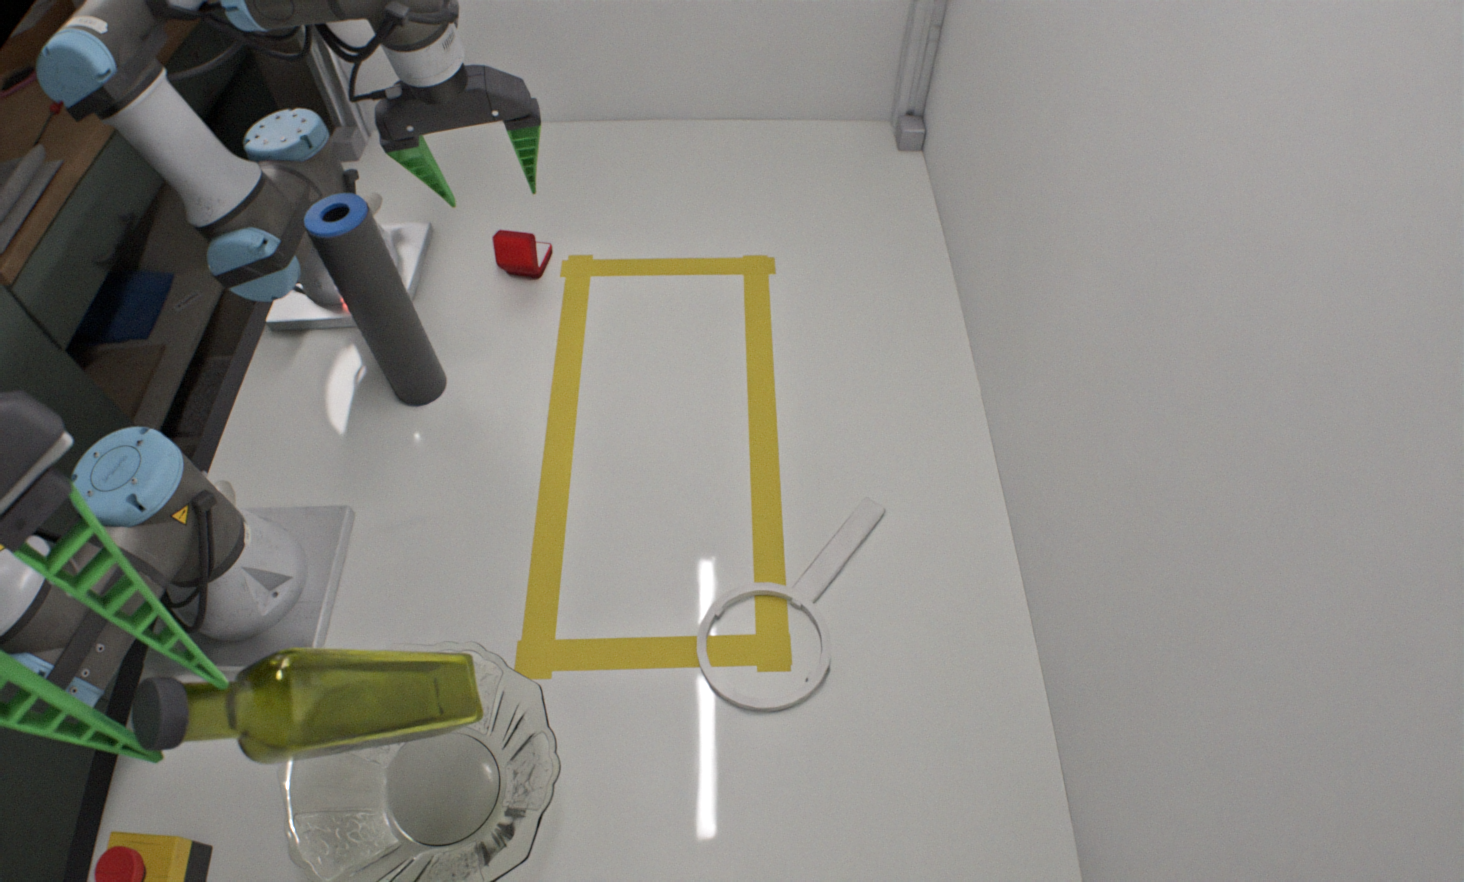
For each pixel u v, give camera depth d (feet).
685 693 2.331
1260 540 1.361
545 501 2.650
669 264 3.232
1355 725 1.119
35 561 0.913
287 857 2.062
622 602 2.472
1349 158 1.080
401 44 1.865
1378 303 1.054
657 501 2.661
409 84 2.023
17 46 4.323
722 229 3.349
